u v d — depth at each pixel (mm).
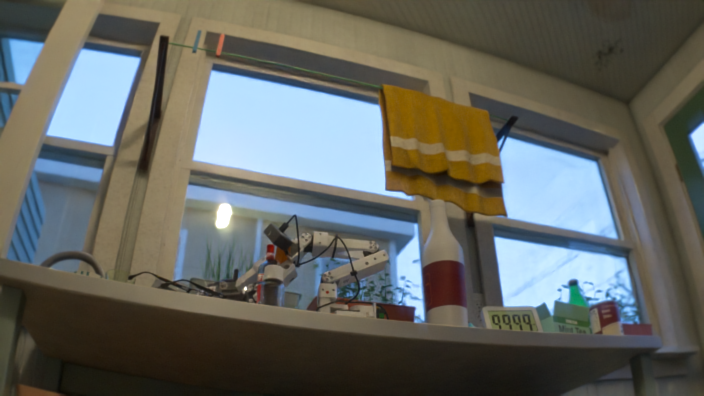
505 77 2146
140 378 1109
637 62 2178
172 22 1704
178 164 1511
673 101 2087
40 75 1263
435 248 1017
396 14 2033
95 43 1700
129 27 1695
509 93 2073
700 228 1878
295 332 829
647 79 2263
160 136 1461
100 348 951
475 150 1399
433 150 1340
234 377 1074
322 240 1103
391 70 1907
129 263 1261
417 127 1352
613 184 2194
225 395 1155
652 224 1978
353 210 1740
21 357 1045
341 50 1880
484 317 1041
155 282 1154
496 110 2073
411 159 1292
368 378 1068
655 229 1970
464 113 1458
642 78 2260
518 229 1828
